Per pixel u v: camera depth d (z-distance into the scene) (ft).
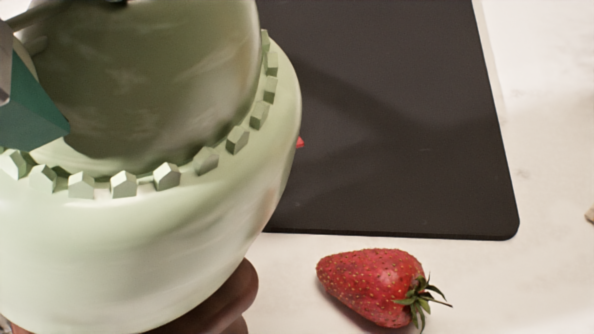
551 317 1.724
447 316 1.708
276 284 1.716
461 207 1.828
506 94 2.016
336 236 1.783
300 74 1.981
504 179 1.874
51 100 1.145
